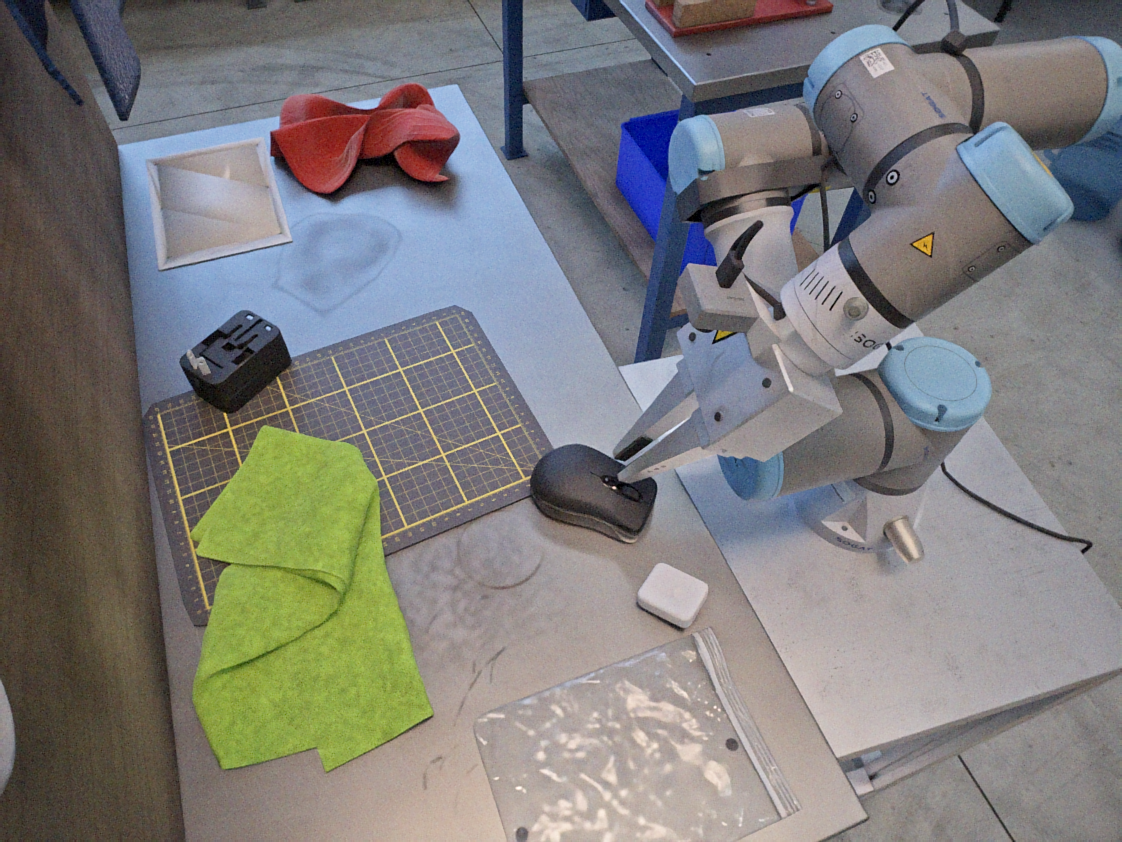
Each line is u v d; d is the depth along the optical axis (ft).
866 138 1.345
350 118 2.703
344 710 1.632
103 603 1.439
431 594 1.809
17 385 1.345
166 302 2.330
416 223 2.582
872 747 2.123
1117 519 5.440
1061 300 6.752
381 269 2.446
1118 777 4.408
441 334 2.278
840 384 2.060
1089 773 4.417
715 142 1.964
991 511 2.584
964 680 2.240
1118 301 6.774
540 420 2.118
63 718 1.157
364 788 1.557
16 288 1.466
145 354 2.207
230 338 2.079
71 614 1.291
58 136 2.047
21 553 1.181
